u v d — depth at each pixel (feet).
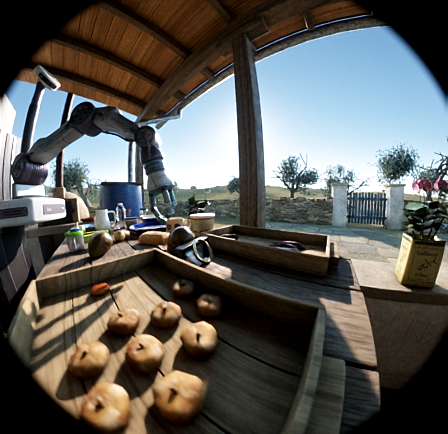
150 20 1.749
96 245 1.086
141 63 3.218
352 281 0.667
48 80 0.713
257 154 2.252
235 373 0.279
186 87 4.734
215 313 0.502
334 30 1.509
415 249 0.856
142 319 0.471
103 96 4.337
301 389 0.165
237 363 0.312
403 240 1.099
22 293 0.634
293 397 0.185
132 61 3.035
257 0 1.356
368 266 1.568
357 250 6.532
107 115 0.875
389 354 0.795
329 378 0.172
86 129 0.876
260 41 2.602
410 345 0.625
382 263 1.536
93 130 0.946
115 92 4.203
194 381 0.224
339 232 10.900
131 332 0.378
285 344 0.361
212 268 1.032
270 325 0.457
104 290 0.587
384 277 1.205
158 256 1.013
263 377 0.259
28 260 0.873
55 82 0.828
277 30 2.138
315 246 1.295
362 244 7.313
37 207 0.750
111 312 0.471
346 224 14.241
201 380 0.256
